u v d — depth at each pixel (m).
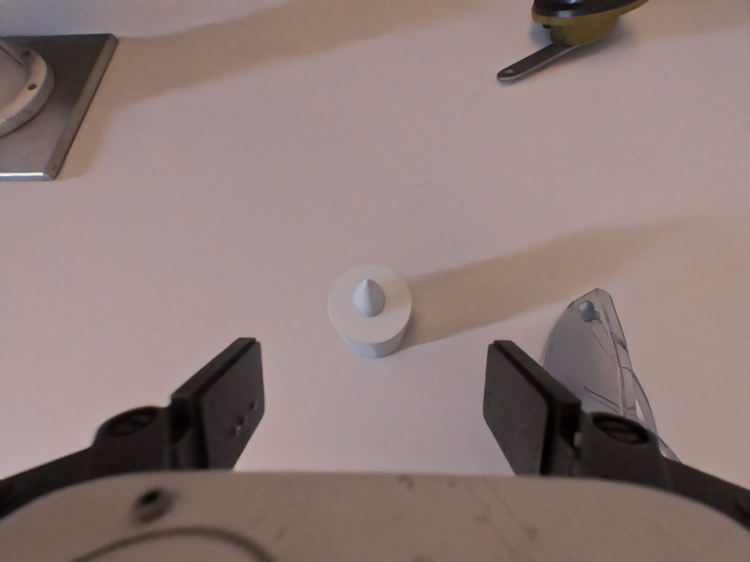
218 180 0.264
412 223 0.241
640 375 0.195
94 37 0.326
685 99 0.272
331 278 0.227
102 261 0.241
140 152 0.279
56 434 0.198
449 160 0.260
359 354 0.199
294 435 0.191
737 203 0.234
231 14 0.345
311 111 0.287
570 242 0.229
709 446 0.179
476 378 0.198
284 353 0.209
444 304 0.217
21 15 0.363
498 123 0.272
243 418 0.092
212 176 0.266
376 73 0.301
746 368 0.193
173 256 0.240
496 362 0.100
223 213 0.252
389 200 0.249
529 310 0.212
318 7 0.343
